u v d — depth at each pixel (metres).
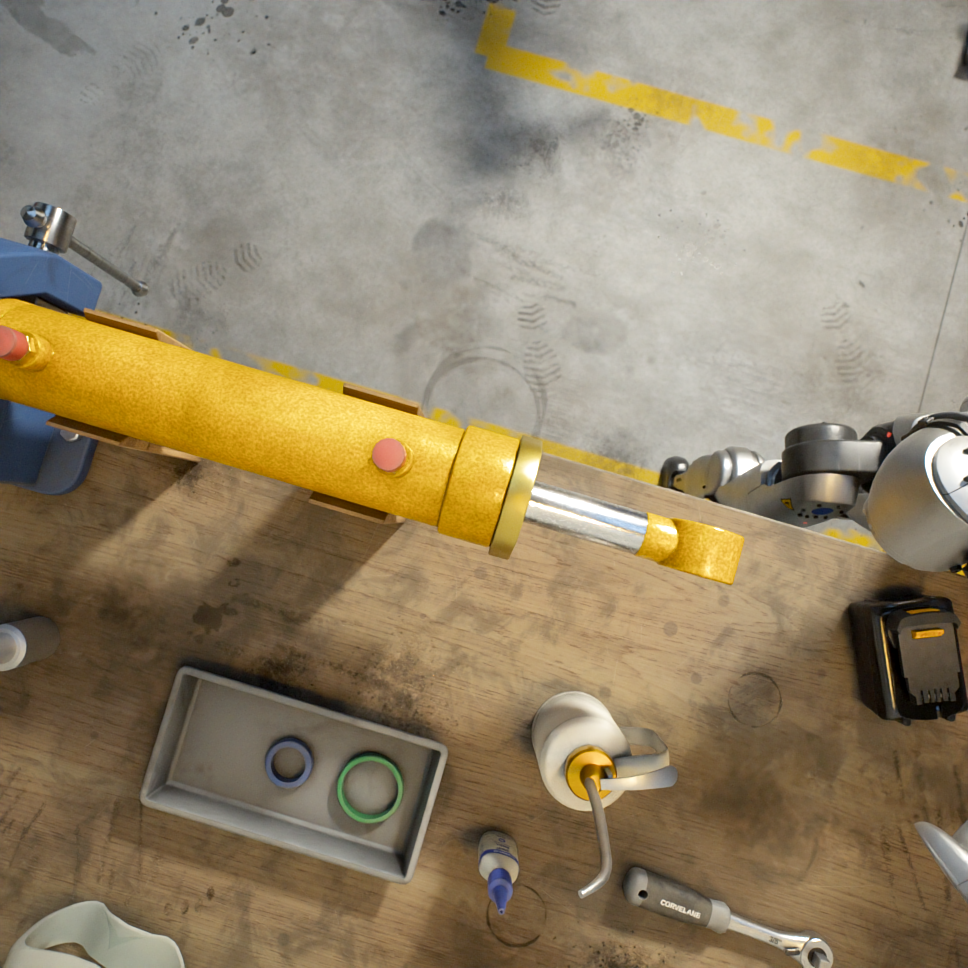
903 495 0.372
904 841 0.615
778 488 0.888
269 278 1.565
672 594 0.628
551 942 0.609
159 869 0.613
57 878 0.612
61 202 1.575
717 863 0.614
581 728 0.536
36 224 0.571
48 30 1.601
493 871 0.551
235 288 1.563
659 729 0.621
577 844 0.615
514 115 1.589
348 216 1.574
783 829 0.616
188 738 0.617
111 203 1.575
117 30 1.601
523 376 1.551
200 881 0.612
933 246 1.571
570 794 0.530
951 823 0.616
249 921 0.610
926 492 0.358
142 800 0.587
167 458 0.636
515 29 1.603
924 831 0.342
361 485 0.455
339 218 1.574
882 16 1.605
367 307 1.561
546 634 0.626
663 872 0.613
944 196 1.578
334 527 0.632
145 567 0.629
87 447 0.621
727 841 0.615
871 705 0.604
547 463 0.636
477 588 0.629
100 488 0.634
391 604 0.628
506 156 1.583
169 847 0.614
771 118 1.590
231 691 0.620
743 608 0.628
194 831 0.615
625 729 0.603
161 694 0.622
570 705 0.579
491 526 0.450
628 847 0.614
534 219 1.574
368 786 0.615
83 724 0.621
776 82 1.595
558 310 1.561
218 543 0.631
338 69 1.596
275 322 1.558
